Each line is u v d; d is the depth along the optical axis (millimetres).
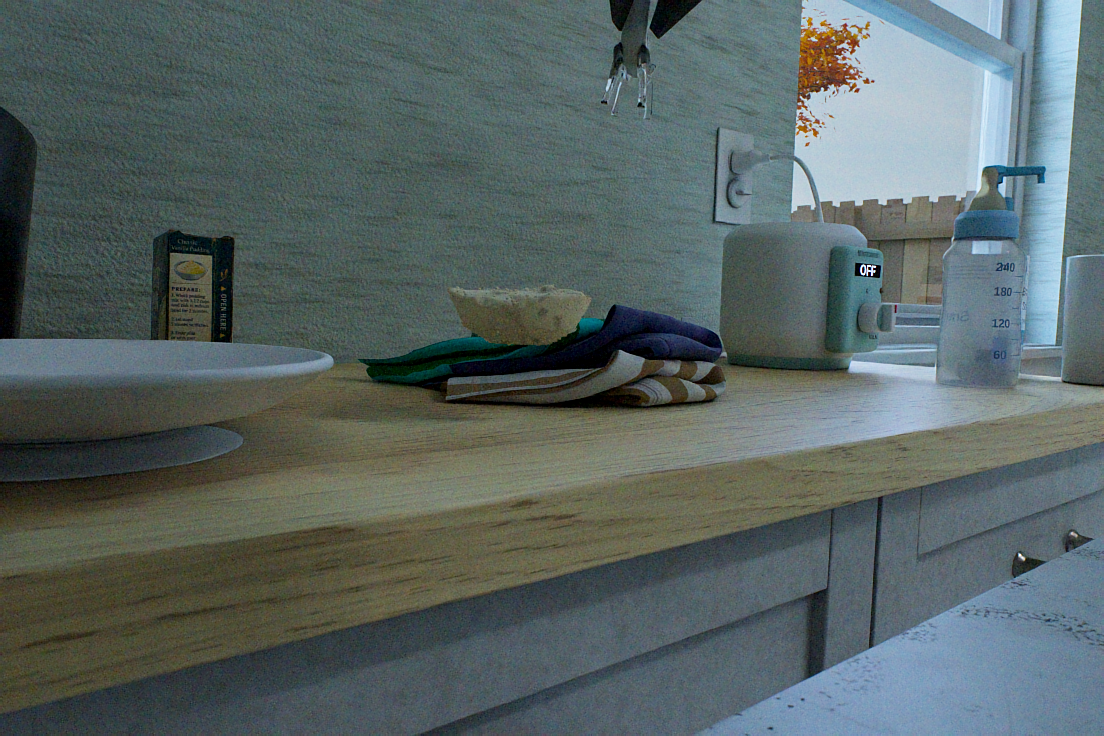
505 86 799
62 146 566
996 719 168
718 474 295
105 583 168
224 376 235
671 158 958
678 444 332
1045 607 234
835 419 426
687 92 966
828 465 342
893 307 754
